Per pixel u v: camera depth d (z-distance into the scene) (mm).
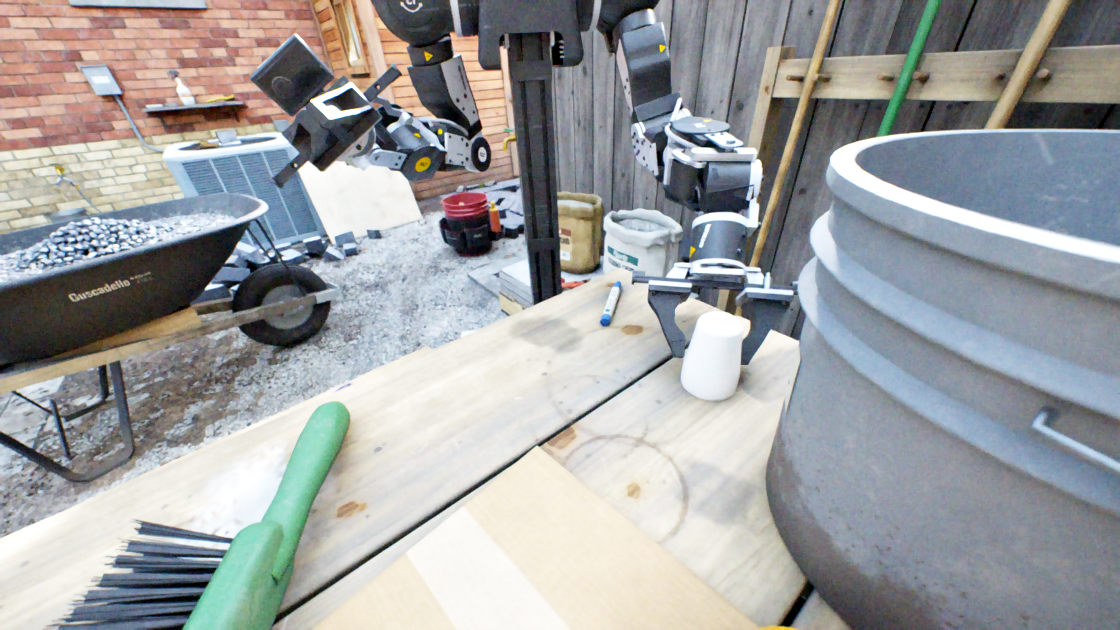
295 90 421
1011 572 151
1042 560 141
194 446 1412
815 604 243
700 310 531
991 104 898
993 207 259
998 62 786
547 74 601
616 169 1848
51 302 1111
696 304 545
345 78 386
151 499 328
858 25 1022
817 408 216
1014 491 139
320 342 1926
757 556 268
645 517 295
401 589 257
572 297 578
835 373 197
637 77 576
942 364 143
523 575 261
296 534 267
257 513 312
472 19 545
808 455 229
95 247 1264
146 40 3508
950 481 155
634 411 384
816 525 232
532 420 381
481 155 684
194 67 3754
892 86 918
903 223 141
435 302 2219
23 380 1166
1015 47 844
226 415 1536
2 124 3221
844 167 186
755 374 420
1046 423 114
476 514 298
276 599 244
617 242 1511
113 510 321
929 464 160
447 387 426
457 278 2444
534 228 738
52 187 3508
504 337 500
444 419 387
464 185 4211
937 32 921
